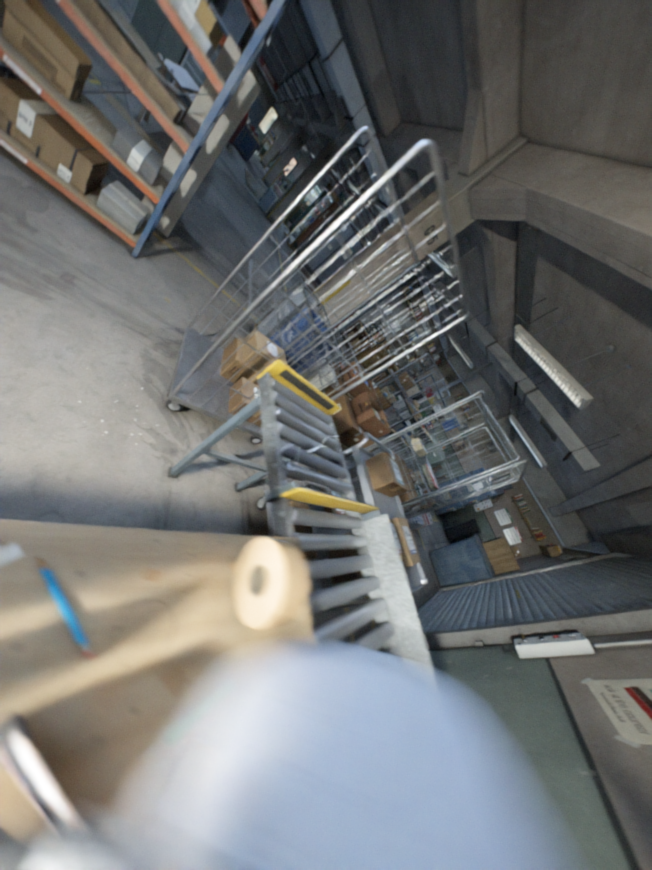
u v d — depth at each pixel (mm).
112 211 1460
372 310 6721
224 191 4351
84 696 205
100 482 965
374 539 930
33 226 1141
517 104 1810
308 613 483
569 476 4954
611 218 1365
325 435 1085
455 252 901
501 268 3111
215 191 3906
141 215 1585
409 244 1415
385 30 2704
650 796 503
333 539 745
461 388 8319
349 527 895
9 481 740
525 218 2020
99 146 1184
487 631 1607
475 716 933
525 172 1863
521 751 716
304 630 455
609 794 531
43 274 1095
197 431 1515
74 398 1008
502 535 6288
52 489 825
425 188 4272
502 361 4065
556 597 1997
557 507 5501
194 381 1458
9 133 1101
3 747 137
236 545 425
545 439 5318
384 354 7360
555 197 1638
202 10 947
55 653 203
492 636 1581
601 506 4146
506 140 2001
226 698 51
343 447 3065
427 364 9067
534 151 1872
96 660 223
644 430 2410
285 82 7065
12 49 921
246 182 6601
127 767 204
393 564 854
